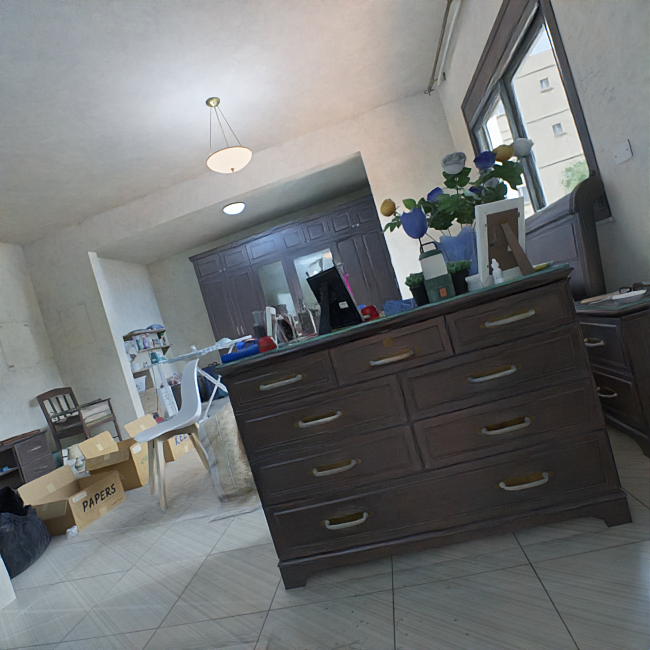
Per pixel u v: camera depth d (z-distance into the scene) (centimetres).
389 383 123.3
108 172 395.7
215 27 256.4
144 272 769.7
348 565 136.0
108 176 403.5
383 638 101.1
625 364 143.4
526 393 116.9
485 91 296.3
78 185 402.8
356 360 124.2
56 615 156.6
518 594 101.9
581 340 113.5
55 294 502.8
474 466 120.8
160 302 782.4
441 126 418.9
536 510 118.6
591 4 162.0
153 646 123.0
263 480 131.7
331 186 646.1
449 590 110.6
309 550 130.8
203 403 722.2
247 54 289.9
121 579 171.1
